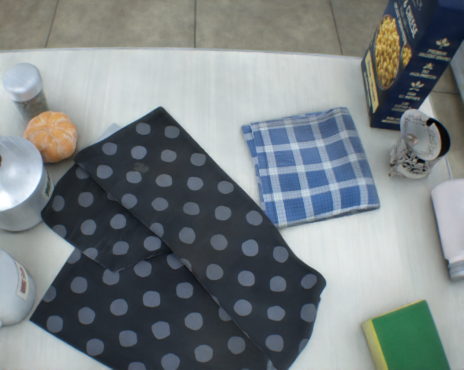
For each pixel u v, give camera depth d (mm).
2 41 1517
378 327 429
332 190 506
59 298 452
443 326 460
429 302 472
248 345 443
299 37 1589
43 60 583
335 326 457
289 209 503
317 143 541
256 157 530
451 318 465
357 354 445
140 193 497
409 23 444
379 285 478
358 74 602
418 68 457
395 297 473
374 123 556
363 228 506
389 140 559
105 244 474
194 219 484
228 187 512
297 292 456
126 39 1539
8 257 402
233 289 455
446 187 483
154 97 565
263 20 1615
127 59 590
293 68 599
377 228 507
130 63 587
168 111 558
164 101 564
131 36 1546
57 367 423
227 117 559
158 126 546
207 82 580
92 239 479
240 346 442
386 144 557
